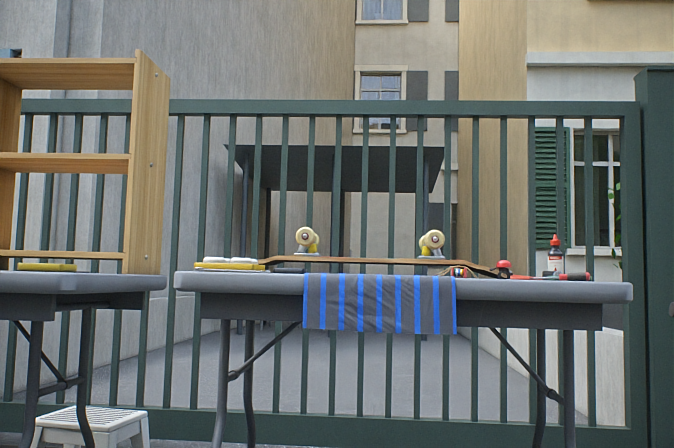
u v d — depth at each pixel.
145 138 1.704
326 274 1.294
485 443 2.365
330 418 2.416
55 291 1.243
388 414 2.419
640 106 2.485
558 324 1.288
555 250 1.595
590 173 2.454
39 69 1.730
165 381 2.494
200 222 2.549
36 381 1.401
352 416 2.432
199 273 1.313
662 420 2.299
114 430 2.002
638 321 2.369
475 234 2.463
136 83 1.649
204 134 2.585
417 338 2.439
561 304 1.292
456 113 2.499
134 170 1.633
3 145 1.836
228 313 1.340
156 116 1.784
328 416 2.420
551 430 2.352
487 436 2.367
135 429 2.137
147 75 1.710
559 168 2.465
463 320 1.303
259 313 1.336
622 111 2.452
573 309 1.289
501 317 1.298
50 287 1.240
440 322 1.261
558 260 1.588
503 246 2.451
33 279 1.244
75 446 2.227
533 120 2.491
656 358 2.322
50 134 2.634
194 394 2.481
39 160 1.684
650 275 2.364
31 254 1.625
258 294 1.340
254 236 2.527
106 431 1.970
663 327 2.331
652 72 2.429
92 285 1.333
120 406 2.504
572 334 1.406
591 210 2.440
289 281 1.297
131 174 1.625
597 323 1.283
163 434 2.457
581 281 1.259
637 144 2.435
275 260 1.736
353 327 1.272
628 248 2.398
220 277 1.308
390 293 1.273
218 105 2.574
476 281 1.269
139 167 1.666
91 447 1.685
